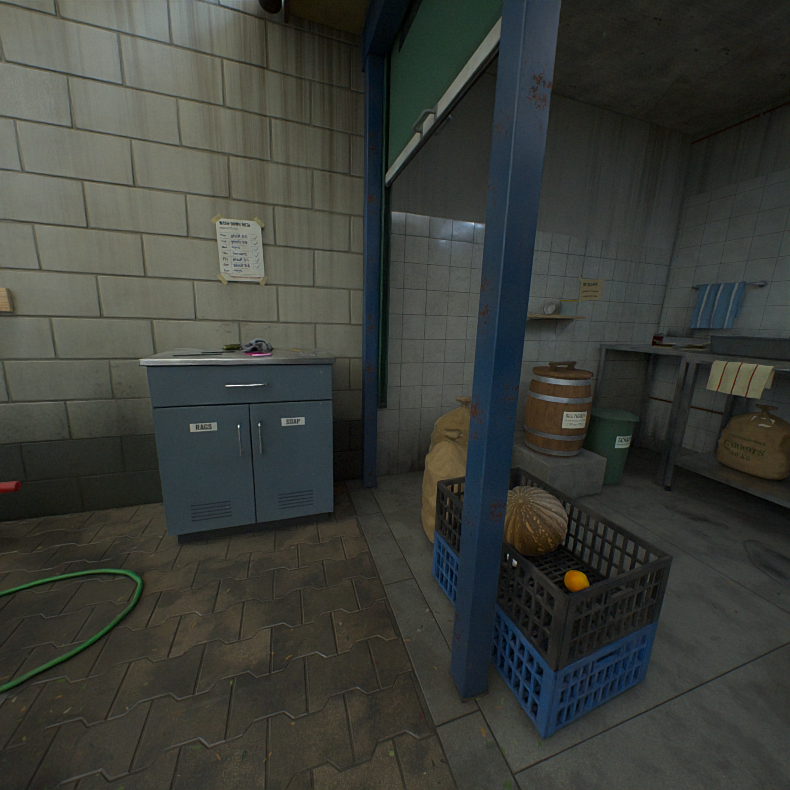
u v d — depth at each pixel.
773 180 2.123
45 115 1.416
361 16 1.594
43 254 1.503
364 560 1.478
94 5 1.395
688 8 1.512
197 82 1.550
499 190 0.697
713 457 2.200
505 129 0.672
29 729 0.849
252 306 1.814
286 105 1.676
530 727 0.886
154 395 1.336
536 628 0.931
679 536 1.718
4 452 1.606
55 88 1.409
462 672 0.933
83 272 1.561
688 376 2.050
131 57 1.463
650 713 0.928
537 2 0.612
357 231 1.904
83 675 0.978
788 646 1.138
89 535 1.582
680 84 1.986
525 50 0.623
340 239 1.886
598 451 2.225
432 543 1.603
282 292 1.847
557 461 2.005
